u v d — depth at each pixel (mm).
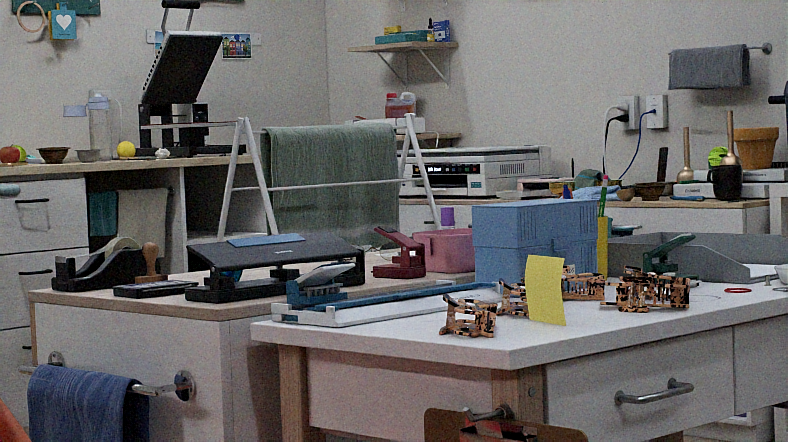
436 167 5355
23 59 5386
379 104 6185
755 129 4687
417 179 4067
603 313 1803
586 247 2082
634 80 5261
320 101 6374
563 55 5480
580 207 2070
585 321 1736
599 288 1938
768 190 4547
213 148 5326
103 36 5619
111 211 4953
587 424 1645
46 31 5450
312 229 3865
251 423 1862
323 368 1807
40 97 5437
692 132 5104
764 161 4715
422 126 5730
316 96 6358
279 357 1848
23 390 4681
